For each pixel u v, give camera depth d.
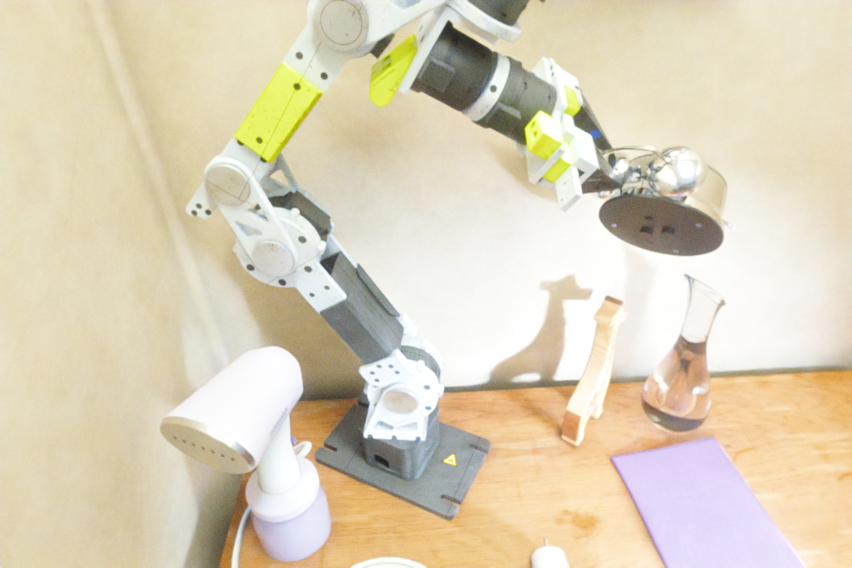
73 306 0.522
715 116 0.669
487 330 0.849
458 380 0.907
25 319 0.460
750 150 0.695
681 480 0.747
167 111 0.649
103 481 0.553
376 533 0.713
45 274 0.487
